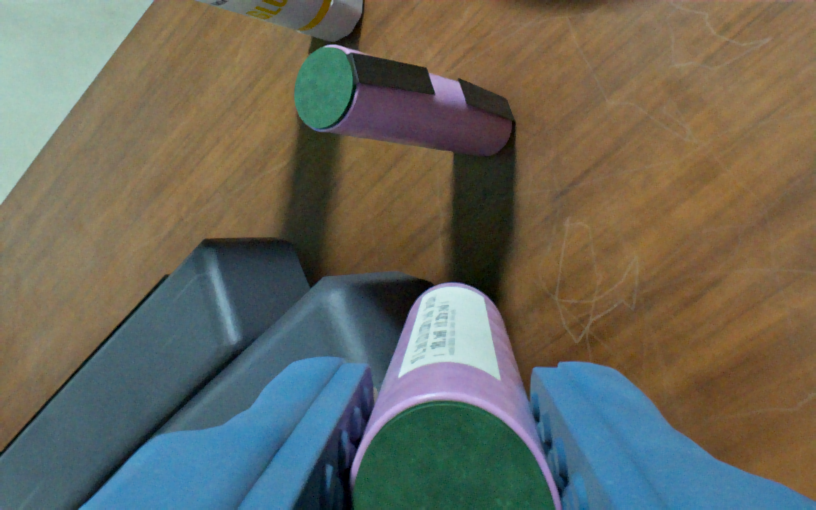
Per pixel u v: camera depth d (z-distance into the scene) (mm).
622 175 152
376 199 197
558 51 170
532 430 59
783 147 133
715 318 133
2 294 342
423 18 203
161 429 171
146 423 174
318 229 209
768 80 137
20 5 816
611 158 155
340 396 65
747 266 131
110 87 323
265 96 244
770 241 130
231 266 176
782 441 124
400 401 58
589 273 151
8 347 322
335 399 64
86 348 278
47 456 198
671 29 153
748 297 130
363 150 205
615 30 162
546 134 167
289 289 184
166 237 261
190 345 169
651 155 149
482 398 57
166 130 281
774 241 130
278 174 228
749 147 136
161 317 180
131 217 281
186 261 182
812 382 122
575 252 154
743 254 132
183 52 288
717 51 145
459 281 172
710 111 143
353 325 137
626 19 161
